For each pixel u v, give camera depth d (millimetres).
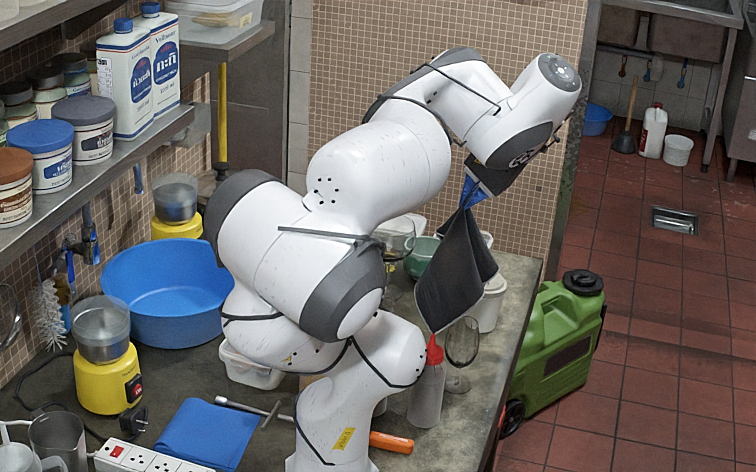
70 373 1673
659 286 3576
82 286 1853
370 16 3015
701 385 3006
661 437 2761
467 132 1191
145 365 1714
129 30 1464
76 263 1813
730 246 3910
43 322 1728
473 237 1544
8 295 1596
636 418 2842
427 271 1585
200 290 1950
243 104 3265
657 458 2673
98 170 1410
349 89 3163
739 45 4589
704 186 4461
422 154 976
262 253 916
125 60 1443
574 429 2787
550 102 1179
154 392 1645
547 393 2813
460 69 1183
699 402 2922
